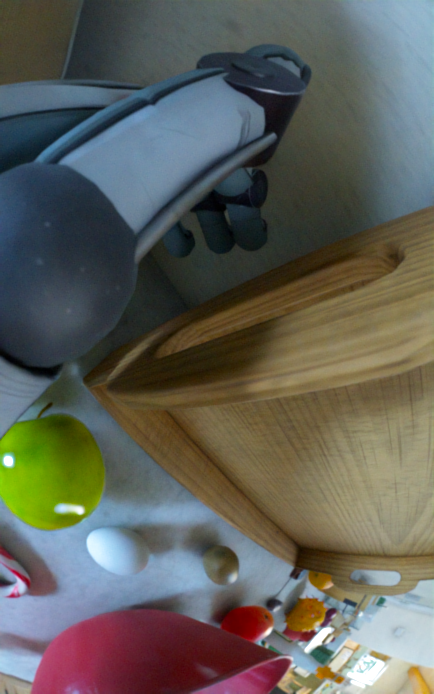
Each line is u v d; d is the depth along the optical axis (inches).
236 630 7.63
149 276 8.45
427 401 3.40
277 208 4.55
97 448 5.21
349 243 2.45
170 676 2.35
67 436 4.43
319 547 11.42
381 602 26.20
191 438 8.67
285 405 5.32
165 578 7.76
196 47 2.41
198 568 8.72
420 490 4.69
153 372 2.57
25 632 3.51
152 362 2.98
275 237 5.08
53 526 3.63
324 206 3.86
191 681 2.22
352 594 12.69
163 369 2.45
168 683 2.08
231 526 9.92
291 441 6.01
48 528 3.61
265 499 9.35
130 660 2.81
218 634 4.85
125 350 5.62
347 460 5.42
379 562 8.66
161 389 2.15
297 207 4.24
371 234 2.26
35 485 3.46
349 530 8.10
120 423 6.92
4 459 3.42
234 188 2.55
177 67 2.99
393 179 2.63
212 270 7.17
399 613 37.06
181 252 4.33
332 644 21.31
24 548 4.99
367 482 5.57
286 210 4.45
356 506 6.60
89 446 4.86
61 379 6.63
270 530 10.67
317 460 6.00
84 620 4.82
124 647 3.36
